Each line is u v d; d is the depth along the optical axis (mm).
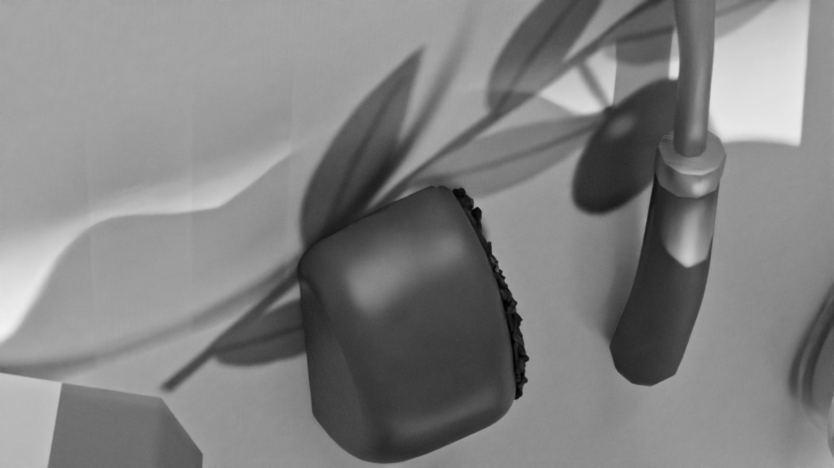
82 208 287
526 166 332
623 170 347
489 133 322
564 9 312
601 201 349
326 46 291
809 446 449
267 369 332
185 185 294
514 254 346
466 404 323
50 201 283
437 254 317
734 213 373
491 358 321
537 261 351
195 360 321
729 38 338
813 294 407
